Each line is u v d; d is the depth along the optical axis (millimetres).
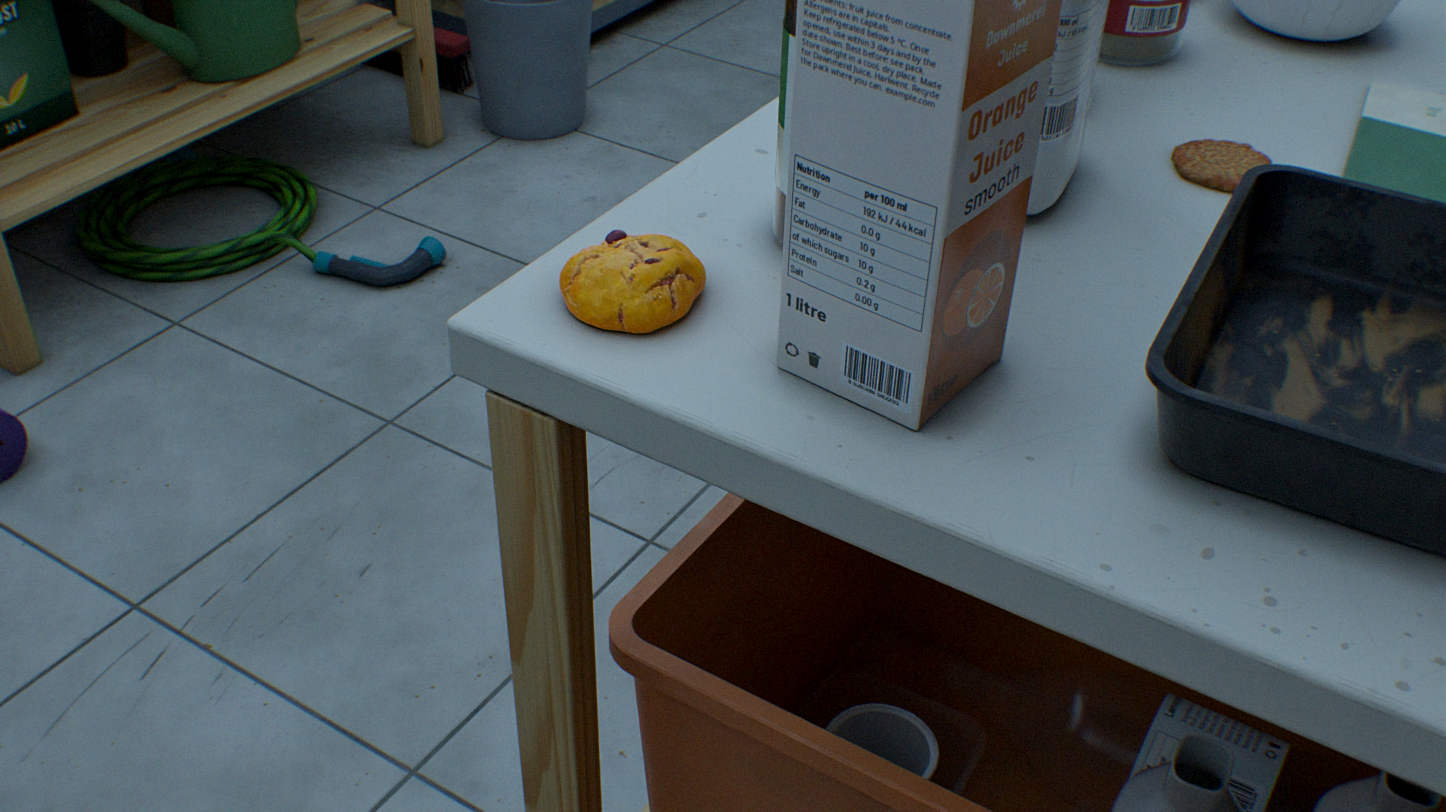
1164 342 534
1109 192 724
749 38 3173
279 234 2327
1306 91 832
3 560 1780
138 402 2049
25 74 2142
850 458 546
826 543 957
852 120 506
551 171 2646
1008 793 967
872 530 538
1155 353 528
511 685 1640
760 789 748
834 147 516
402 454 1971
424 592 1757
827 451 549
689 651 824
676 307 609
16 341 2069
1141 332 621
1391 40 900
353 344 2181
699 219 690
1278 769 870
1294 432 494
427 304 2275
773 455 548
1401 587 496
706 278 647
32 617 1702
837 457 546
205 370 2117
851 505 538
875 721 930
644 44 3131
